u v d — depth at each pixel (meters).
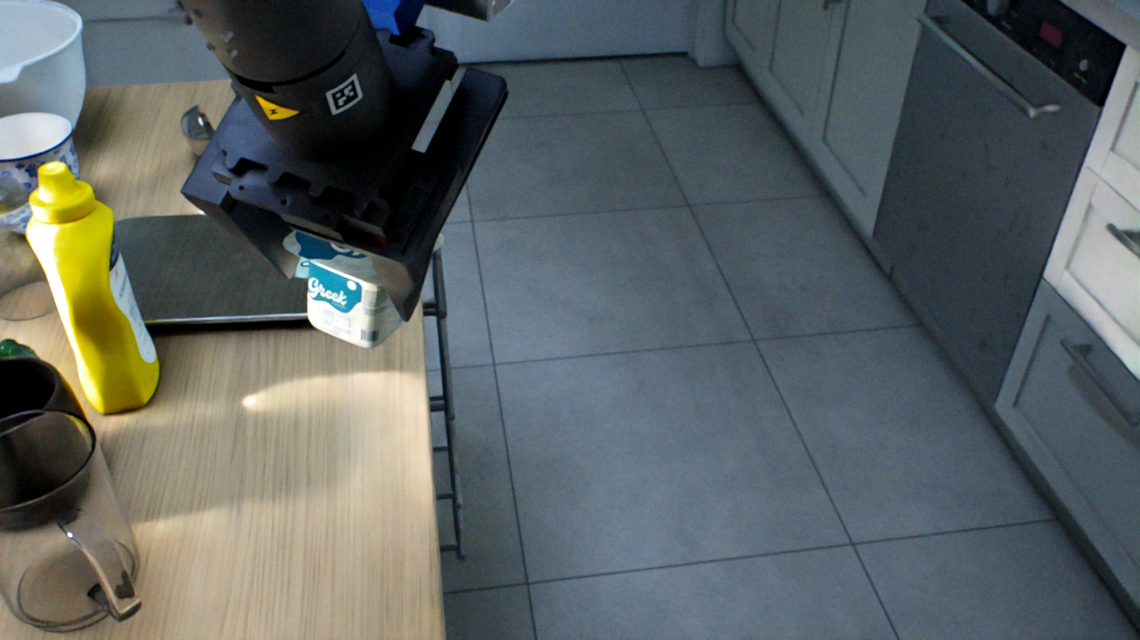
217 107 1.188
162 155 1.094
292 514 0.692
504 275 2.497
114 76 2.743
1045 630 1.694
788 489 1.940
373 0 0.422
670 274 2.509
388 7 0.421
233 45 0.336
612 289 2.456
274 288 0.871
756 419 2.095
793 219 2.722
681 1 3.481
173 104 1.193
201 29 0.337
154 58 2.730
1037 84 1.727
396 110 0.412
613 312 2.382
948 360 2.255
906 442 2.046
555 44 3.505
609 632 1.680
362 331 0.493
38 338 0.841
